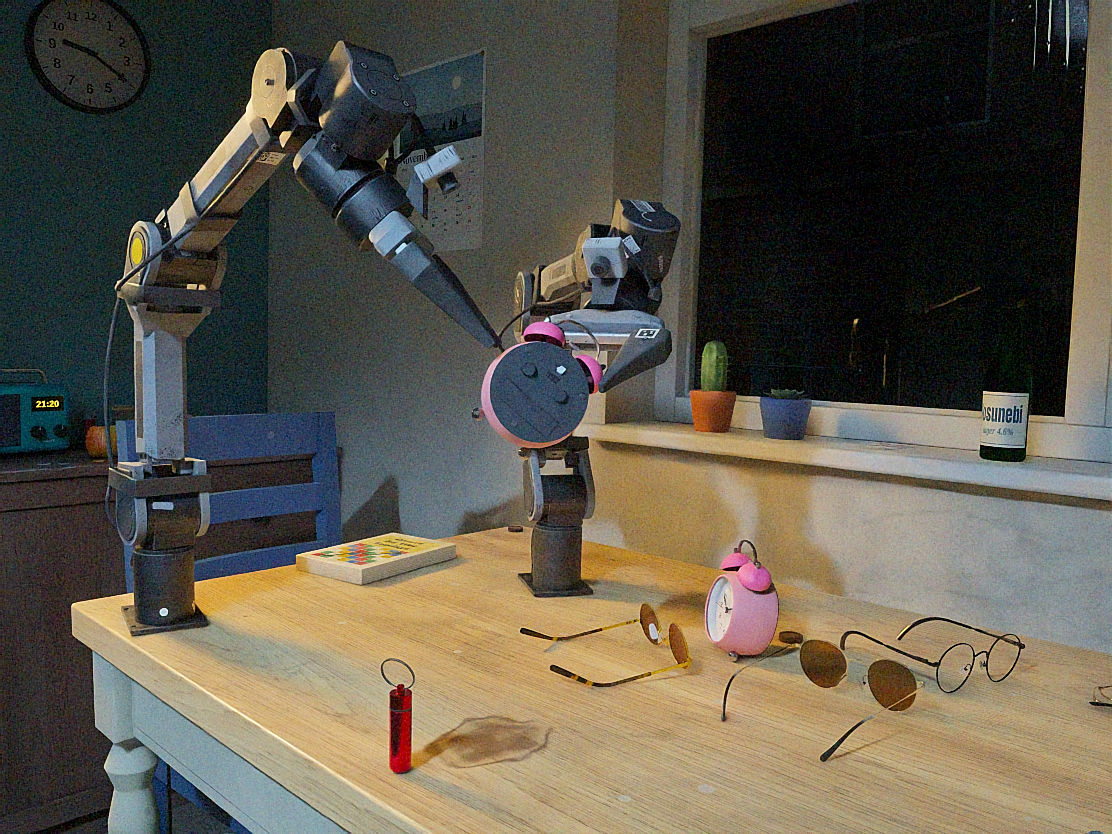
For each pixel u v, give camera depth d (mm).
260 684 796
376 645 913
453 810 588
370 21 2061
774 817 590
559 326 822
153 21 2133
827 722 749
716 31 1626
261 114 712
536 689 807
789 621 1038
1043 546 1119
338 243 2185
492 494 1834
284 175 2349
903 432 1388
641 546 1571
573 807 597
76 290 2056
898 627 1024
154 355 915
